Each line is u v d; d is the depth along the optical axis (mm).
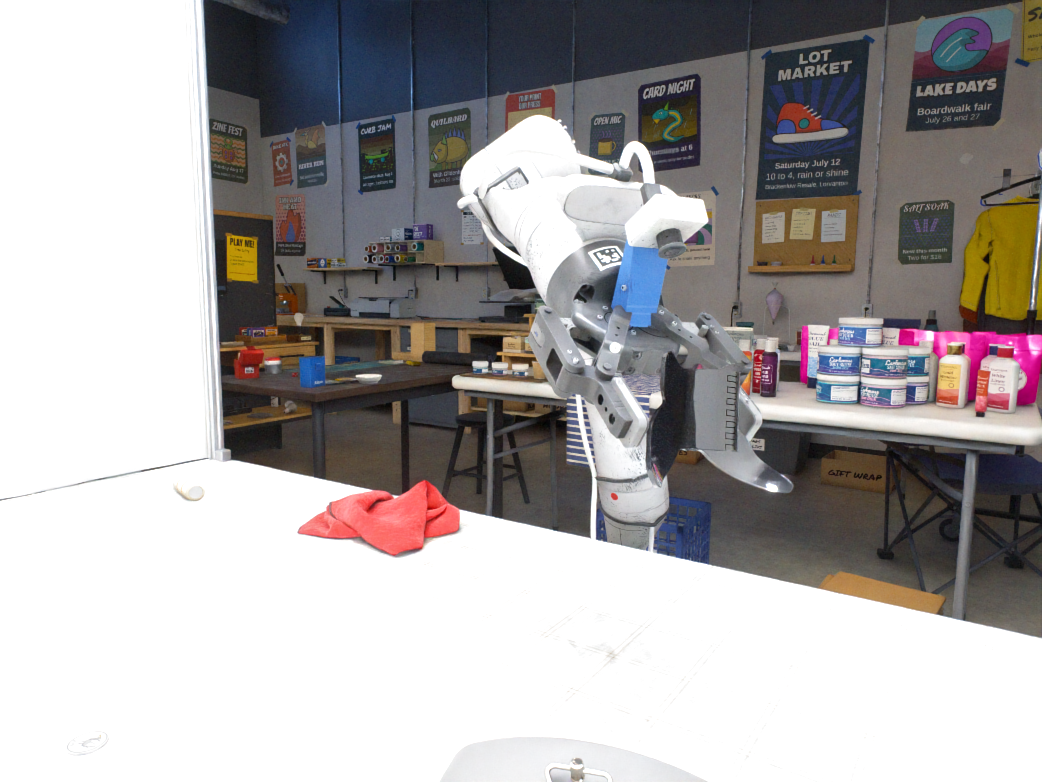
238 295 4558
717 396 390
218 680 538
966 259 3601
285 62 7035
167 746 460
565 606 669
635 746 463
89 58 1056
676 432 411
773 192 4631
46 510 951
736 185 4758
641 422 388
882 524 3315
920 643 603
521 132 596
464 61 5861
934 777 435
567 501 3649
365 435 5302
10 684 531
